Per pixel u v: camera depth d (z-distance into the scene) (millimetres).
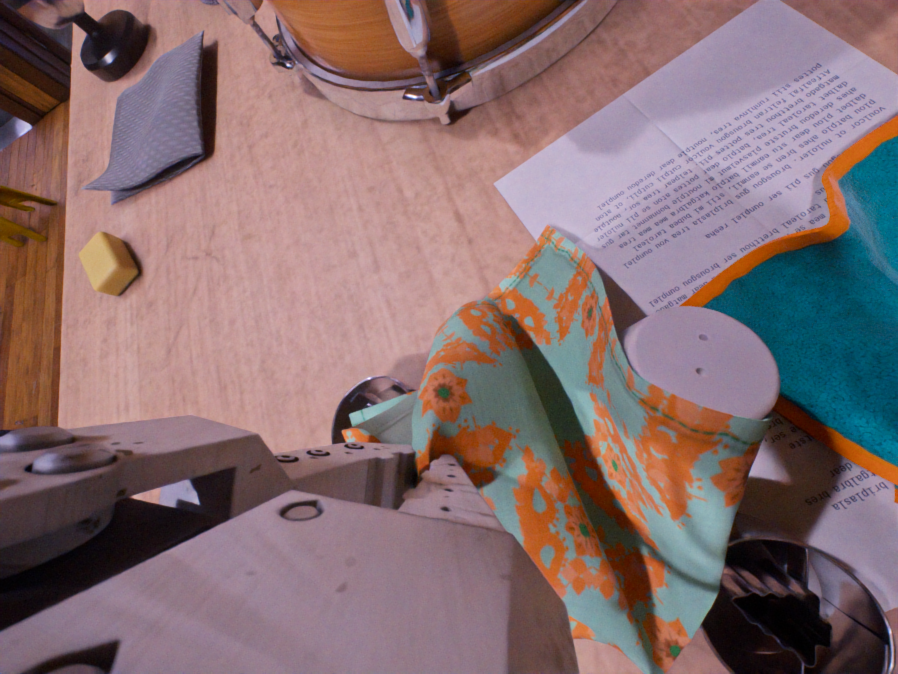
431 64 199
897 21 160
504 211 198
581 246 180
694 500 87
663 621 119
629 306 166
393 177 227
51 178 2012
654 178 176
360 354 205
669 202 172
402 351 197
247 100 290
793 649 106
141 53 358
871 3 165
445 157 218
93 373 272
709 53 182
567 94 202
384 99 217
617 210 178
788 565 122
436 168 218
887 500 126
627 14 202
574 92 201
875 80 157
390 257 214
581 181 187
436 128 225
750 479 139
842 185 143
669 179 174
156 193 299
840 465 132
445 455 98
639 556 126
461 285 195
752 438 79
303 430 205
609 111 192
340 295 219
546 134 201
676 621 117
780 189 158
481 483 101
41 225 1929
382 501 84
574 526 105
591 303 137
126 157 314
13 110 2128
